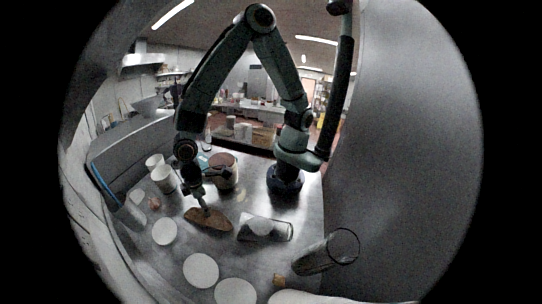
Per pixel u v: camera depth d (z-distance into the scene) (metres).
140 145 0.364
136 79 1.318
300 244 0.281
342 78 0.251
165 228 0.233
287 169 0.416
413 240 0.052
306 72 6.644
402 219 0.092
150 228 0.210
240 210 0.371
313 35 1.853
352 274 0.128
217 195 0.409
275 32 0.153
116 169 0.230
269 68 0.217
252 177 0.519
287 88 0.249
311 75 6.620
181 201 0.346
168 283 0.097
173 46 1.860
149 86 1.772
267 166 0.597
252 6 0.097
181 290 0.100
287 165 0.408
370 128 0.260
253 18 0.112
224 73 0.156
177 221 0.276
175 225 0.255
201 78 0.138
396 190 0.130
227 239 0.274
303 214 0.377
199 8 0.774
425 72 0.054
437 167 0.052
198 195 0.225
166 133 0.523
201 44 2.462
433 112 0.058
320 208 0.400
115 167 0.224
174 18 0.771
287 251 0.261
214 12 1.006
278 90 0.277
